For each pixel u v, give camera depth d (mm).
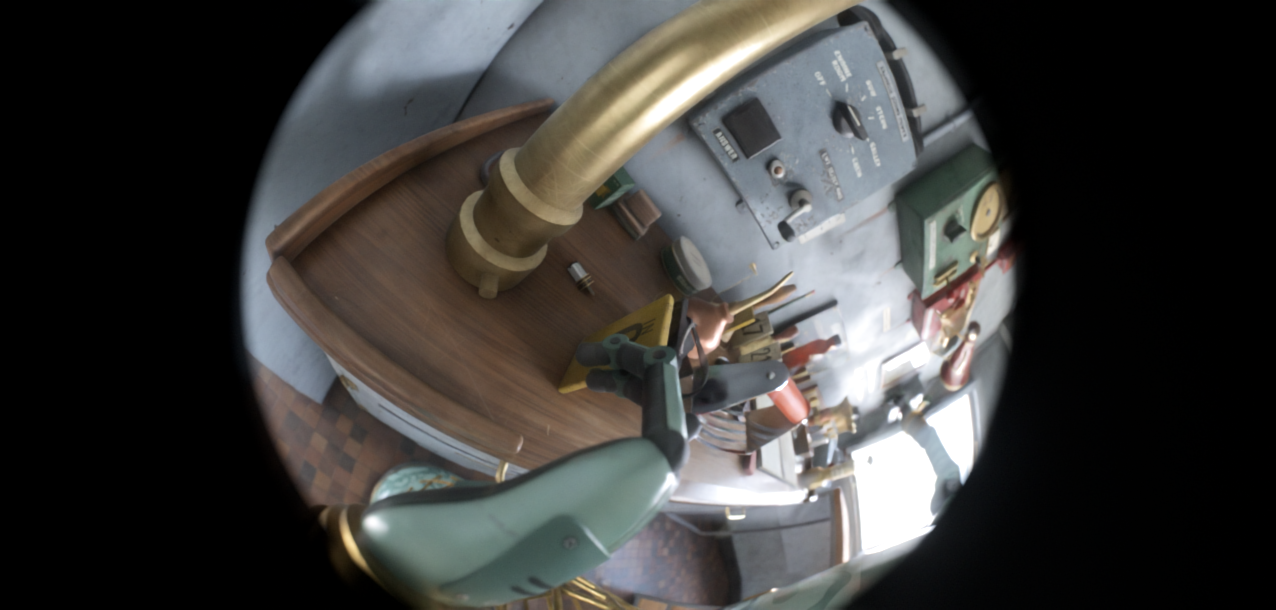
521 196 123
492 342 157
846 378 814
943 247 295
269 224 95
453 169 185
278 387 302
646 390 93
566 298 227
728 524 1432
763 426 293
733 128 262
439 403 97
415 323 123
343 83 97
